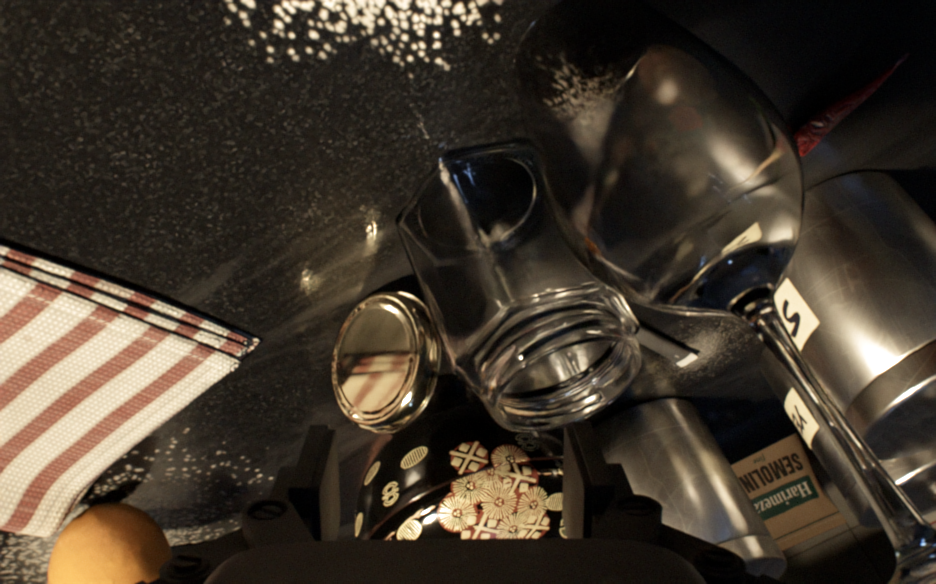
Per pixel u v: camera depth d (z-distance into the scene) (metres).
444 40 0.329
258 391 0.458
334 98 0.333
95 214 0.340
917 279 0.426
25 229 0.335
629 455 0.581
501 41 0.337
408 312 0.397
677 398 0.610
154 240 0.359
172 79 0.306
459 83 0.346
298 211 0.371
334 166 0.359
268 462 0.513
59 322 0.365
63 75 0.293
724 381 0.616
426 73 0.338
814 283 0.451
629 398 0.591
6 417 0.403
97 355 0.389
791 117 0.424
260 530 0.204
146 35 0.291
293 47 0.311
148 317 0.382
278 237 0.379
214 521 0.545
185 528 0.540
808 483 2.081
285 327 0.426
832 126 0.423
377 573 0.171
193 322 0.397
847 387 0.434
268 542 0.199
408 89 0.341
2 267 0.337
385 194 0.379
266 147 0.341
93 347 0.384
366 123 0.347
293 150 0.346
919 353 0.408
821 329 0.446
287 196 0.363
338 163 0.358
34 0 0.271
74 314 0.365
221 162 0.340
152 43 0.294
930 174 0.498
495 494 0.424
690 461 0.572
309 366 0.455
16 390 0.392
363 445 0.531
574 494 0.237
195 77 0.308
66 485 0.453
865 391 0.423
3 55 0.281
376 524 0.434
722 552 0.200
